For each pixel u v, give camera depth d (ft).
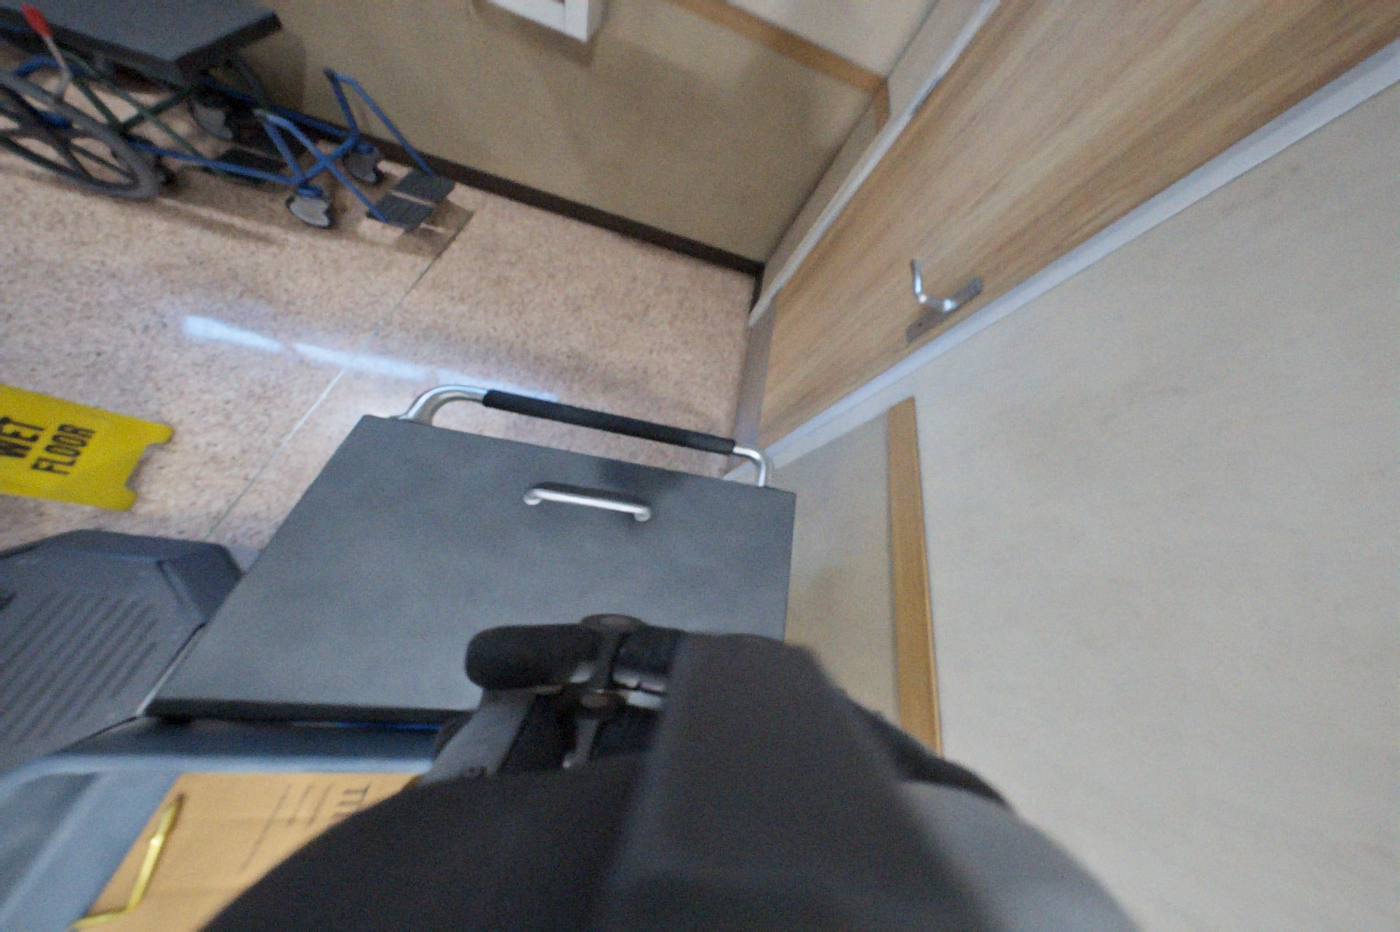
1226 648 0.904
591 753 0.302
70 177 4.212
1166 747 0.937
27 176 4.151
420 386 4.422
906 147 3.381
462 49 4.357
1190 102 1.415
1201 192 1.244
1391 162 0.918
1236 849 0.808
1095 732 1.057
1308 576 0.836
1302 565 0.848
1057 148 1.894
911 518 1.862
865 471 2.322
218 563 2.837
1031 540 1.364
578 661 0.305
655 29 4.041
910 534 1.835
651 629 0.335
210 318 4.088
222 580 2.788
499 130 5.104
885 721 0.222
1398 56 0.962
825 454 2.804
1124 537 1.137
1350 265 0.923
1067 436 1.369
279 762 0.883
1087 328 1.428
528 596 1.298
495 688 0.282
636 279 6.064
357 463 1.316
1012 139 2.203
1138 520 1.121
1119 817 0.968
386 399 4.257
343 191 5.200
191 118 5.001
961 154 2.604
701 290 6.378
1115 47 1.782
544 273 5.597
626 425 1.722
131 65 4.365
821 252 4.474
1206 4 1.477
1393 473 0.786
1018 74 2.341
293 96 4.976
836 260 3.984
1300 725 0.788
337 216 5.019
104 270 3.990
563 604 1.317
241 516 3.487
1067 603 1.209
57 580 2.453
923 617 1.628
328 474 1.278
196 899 0.886
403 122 5.132
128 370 3.696
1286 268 1.017
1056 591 1.246
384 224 5.171
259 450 3.731
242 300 4.255
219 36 3.538
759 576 1.556
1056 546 1.288
